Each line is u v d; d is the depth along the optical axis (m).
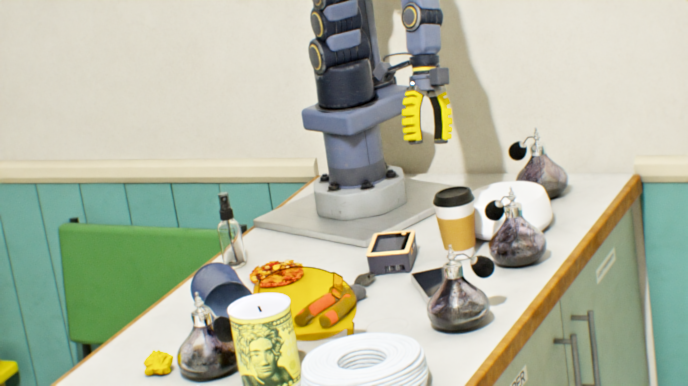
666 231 3.069
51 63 3.512
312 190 3.221
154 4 3.362
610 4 2.978
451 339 2.469
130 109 3.468
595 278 2.872
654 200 3.059
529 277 2.650
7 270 3.737
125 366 2.551
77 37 3.463
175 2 3.341
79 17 3.445
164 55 3.392
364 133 2.976
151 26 3.382
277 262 2.848
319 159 3.325
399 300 2.640
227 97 3.364
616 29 2.989
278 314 2.353
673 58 2.963
